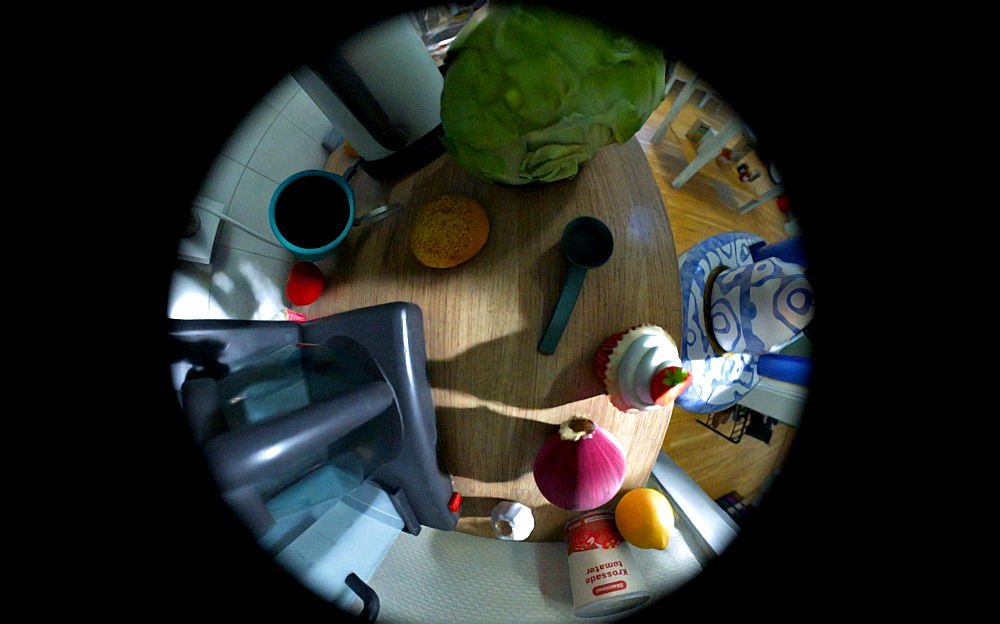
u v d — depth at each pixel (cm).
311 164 19.2
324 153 20.9
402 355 12.6
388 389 8.3
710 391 16.2
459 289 16.2
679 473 18.7
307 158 17.7
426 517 12.5
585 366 14.3
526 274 15.1
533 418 15.1
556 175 11.2
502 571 10.6
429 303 16.7
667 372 6.8
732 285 11.8
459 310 16.2
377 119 7.1
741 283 10.4
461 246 13.6
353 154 18.6
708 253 16.3
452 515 13.1
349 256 18.9
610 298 13.9
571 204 14.3
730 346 13.1
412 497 12.7
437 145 15.0
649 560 7.1
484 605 6.1
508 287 15.4
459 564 11.5
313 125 14.9
